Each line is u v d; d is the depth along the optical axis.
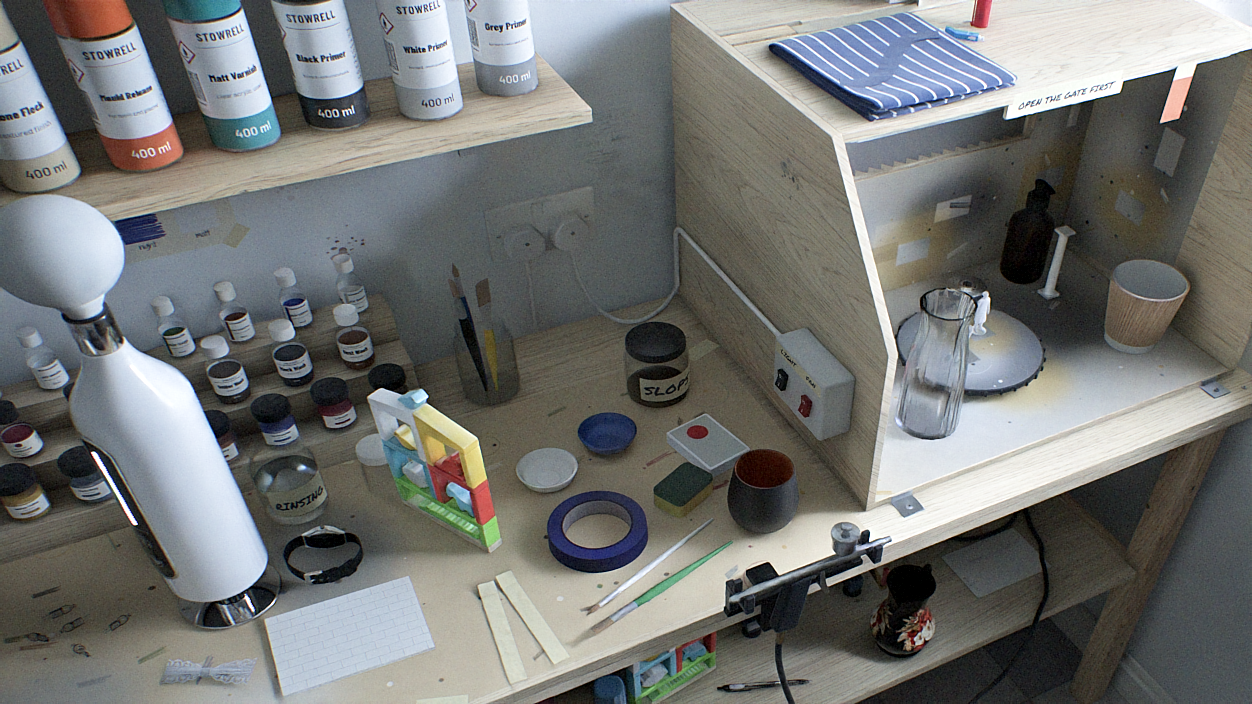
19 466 1.236
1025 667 2.265
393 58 1.164
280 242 1.357
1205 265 1.565
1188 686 2.059
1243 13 1.615
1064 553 1.920
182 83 1.186
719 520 1.359
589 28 1.365
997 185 1.660
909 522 1.370
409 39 1.142
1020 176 1.671
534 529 1.336
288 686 1.160
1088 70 1.278
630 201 1.564
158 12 1.132
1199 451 1.677
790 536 1.345
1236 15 1.610
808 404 1.299
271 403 1.326
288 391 1.366
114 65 1.034
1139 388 1.555
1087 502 2.132
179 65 1.174
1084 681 2.159
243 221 1.317
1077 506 2.028
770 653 1.745
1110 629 2.025
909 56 1.265
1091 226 1.737
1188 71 1.352
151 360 1.020
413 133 1.190
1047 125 1.626
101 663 1.176
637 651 1.232
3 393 1.279
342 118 1.177
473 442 1.186
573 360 1.568
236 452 1.328
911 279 1.707
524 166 1.448
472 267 1.511
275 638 1.203
